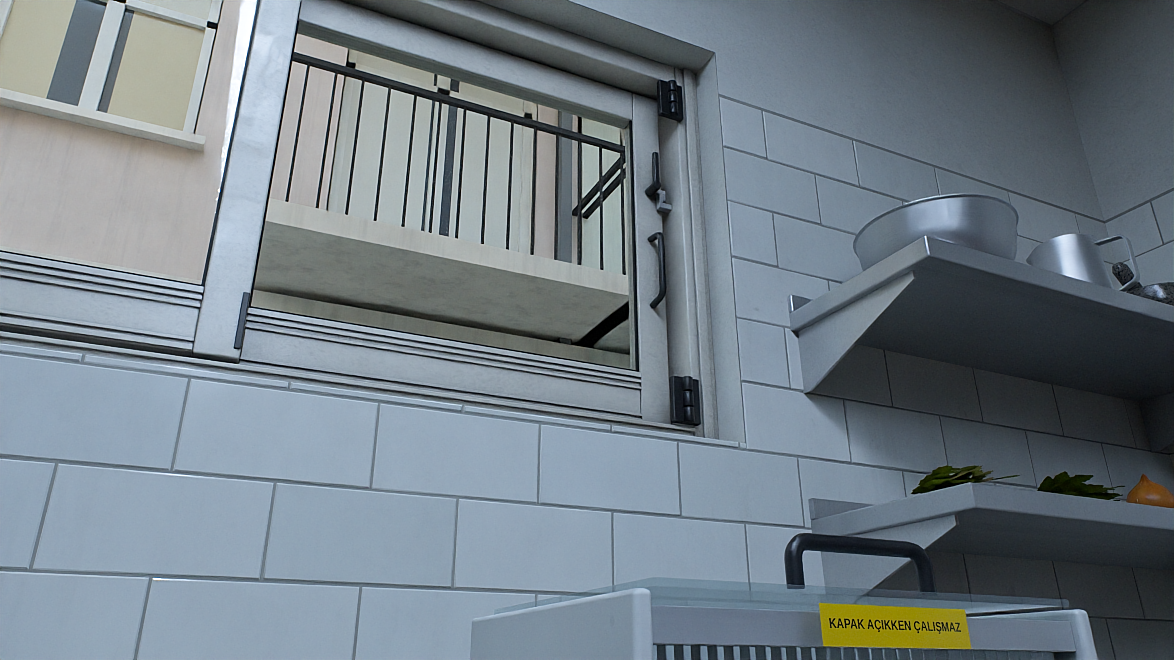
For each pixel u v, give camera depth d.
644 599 0.557
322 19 1.251
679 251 1.351
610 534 1.034
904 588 1.205
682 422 1.207
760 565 1.113
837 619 0.618
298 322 1.072
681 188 1.383
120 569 0.799
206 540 0.839
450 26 1.334
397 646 0.882
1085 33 1.925
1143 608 1.414
